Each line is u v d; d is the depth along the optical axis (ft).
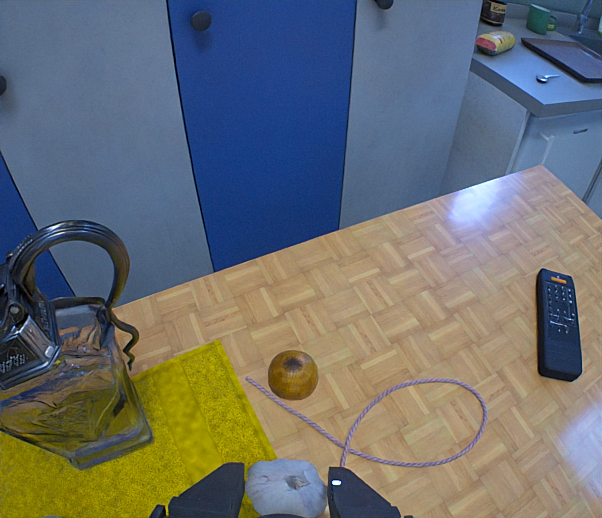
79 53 1.522
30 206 1.925
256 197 2.647
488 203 2.148
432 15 2.146
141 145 2.028
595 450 1.239
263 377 1.498
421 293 1.752
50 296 2.410
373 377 1.501
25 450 1.213
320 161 2.660
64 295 2.465
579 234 2.017
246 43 1.875
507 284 1.785
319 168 2.700
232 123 2.187
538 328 1.608
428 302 1.721
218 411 1.391
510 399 1.421
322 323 1.654
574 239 1.989
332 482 0.842
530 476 1.212
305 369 1.413
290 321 1.658
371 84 2.374
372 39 2.138
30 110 1.580
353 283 1.784
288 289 1.760
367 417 1.399
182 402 1.407
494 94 2.798
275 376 1.410
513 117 2.713
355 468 1.277
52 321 0.893
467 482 1.223
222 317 1.664
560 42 3.474
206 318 1.659
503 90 2.696
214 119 2.120
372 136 2.688
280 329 1.633
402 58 2.313
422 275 1.815
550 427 1.329
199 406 1.400
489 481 1.218
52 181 1.902
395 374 1.508
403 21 2.114
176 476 1.226
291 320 1.661
